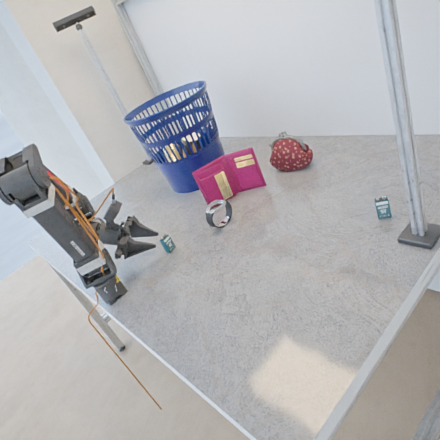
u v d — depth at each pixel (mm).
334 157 1085
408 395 1144
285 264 783
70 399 1674
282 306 690
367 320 596
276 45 1151
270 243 863
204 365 648
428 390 1133
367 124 1096
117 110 1755
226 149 1487
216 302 769
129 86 1770
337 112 1144
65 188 820
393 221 763
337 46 1015
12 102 2353
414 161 618
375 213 806
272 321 670
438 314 1324
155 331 769
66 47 1574
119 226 975
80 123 1662
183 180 1249
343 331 596
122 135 1791
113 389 1624
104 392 1630
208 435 1286
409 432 1063
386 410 1133
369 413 1145
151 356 1698
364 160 1005
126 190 1547
